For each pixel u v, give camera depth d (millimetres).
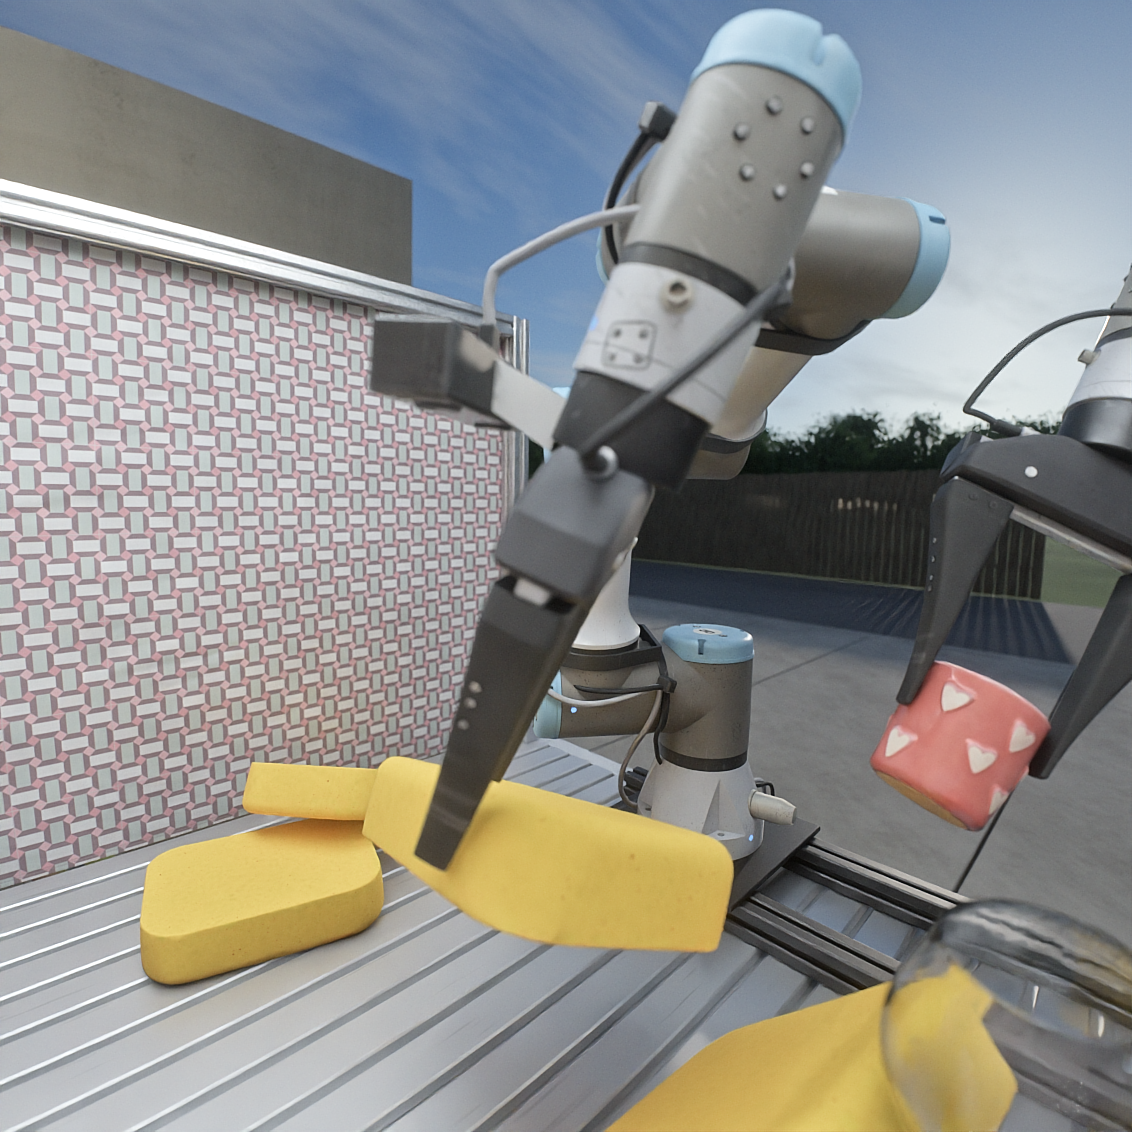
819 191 214
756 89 194
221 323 622
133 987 427
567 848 220
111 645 576
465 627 878
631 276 214
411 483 797
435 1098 350
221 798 658
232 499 645
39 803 542
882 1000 252
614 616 525
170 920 435
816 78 192
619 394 216
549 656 189
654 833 252
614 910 227
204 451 621
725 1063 290
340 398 720
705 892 256
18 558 520
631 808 641
